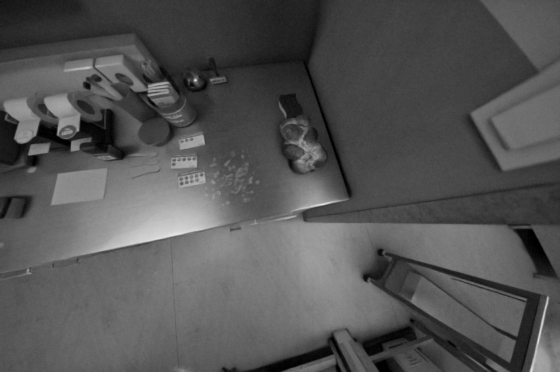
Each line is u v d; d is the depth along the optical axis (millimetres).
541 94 105
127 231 359
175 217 374
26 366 935
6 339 962
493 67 136
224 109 460
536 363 393
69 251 341
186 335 1038
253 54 486
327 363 916
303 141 384
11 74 350
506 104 125
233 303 1103
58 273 1079
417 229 1323
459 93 165
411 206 250
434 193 215
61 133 340
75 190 375
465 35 149
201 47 437
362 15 270
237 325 1071
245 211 388
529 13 111
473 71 150
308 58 536
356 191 416
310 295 1146
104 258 1123
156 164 405
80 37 357
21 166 370
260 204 394
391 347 1011
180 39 408
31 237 343
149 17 353
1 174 374
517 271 1282
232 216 383
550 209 119
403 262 1034
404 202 269
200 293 1106
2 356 938
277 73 508
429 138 206
